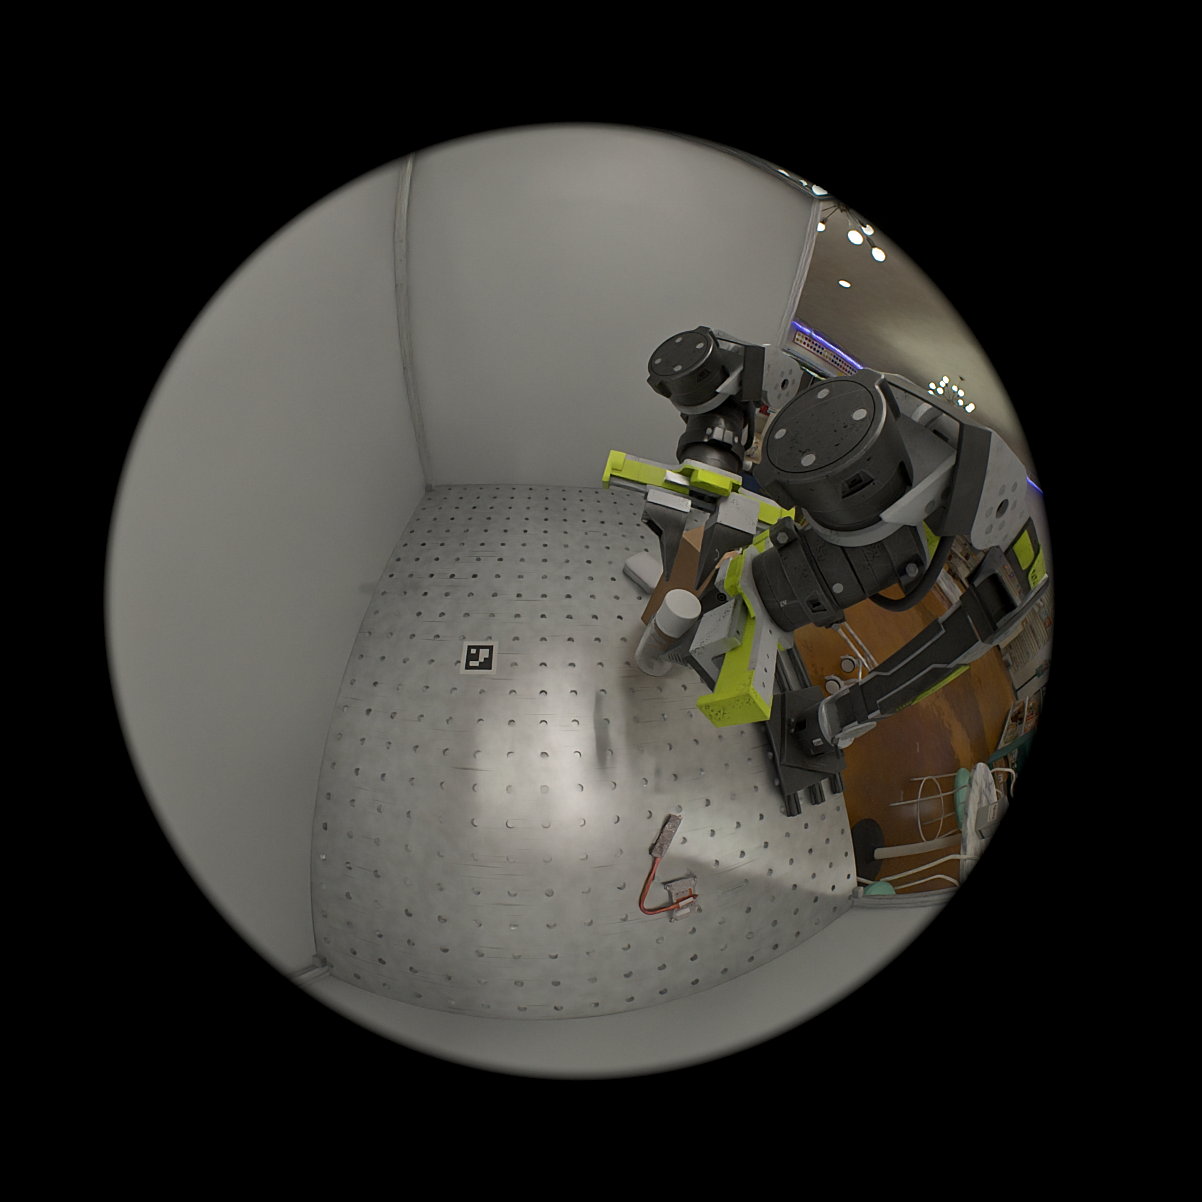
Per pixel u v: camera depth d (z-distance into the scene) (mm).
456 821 320
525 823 334
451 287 381
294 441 256
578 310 461
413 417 605
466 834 311
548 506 775
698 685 496
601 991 175
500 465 776
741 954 199
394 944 179
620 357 555
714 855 314
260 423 186
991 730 1013
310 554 333
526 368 566
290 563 291
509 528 701
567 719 438
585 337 514
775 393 197
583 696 464
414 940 193
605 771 393
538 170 169
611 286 416
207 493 136
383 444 502
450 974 168
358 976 117
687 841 330
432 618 519
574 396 634
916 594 80
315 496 328
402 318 403
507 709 436
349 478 409
